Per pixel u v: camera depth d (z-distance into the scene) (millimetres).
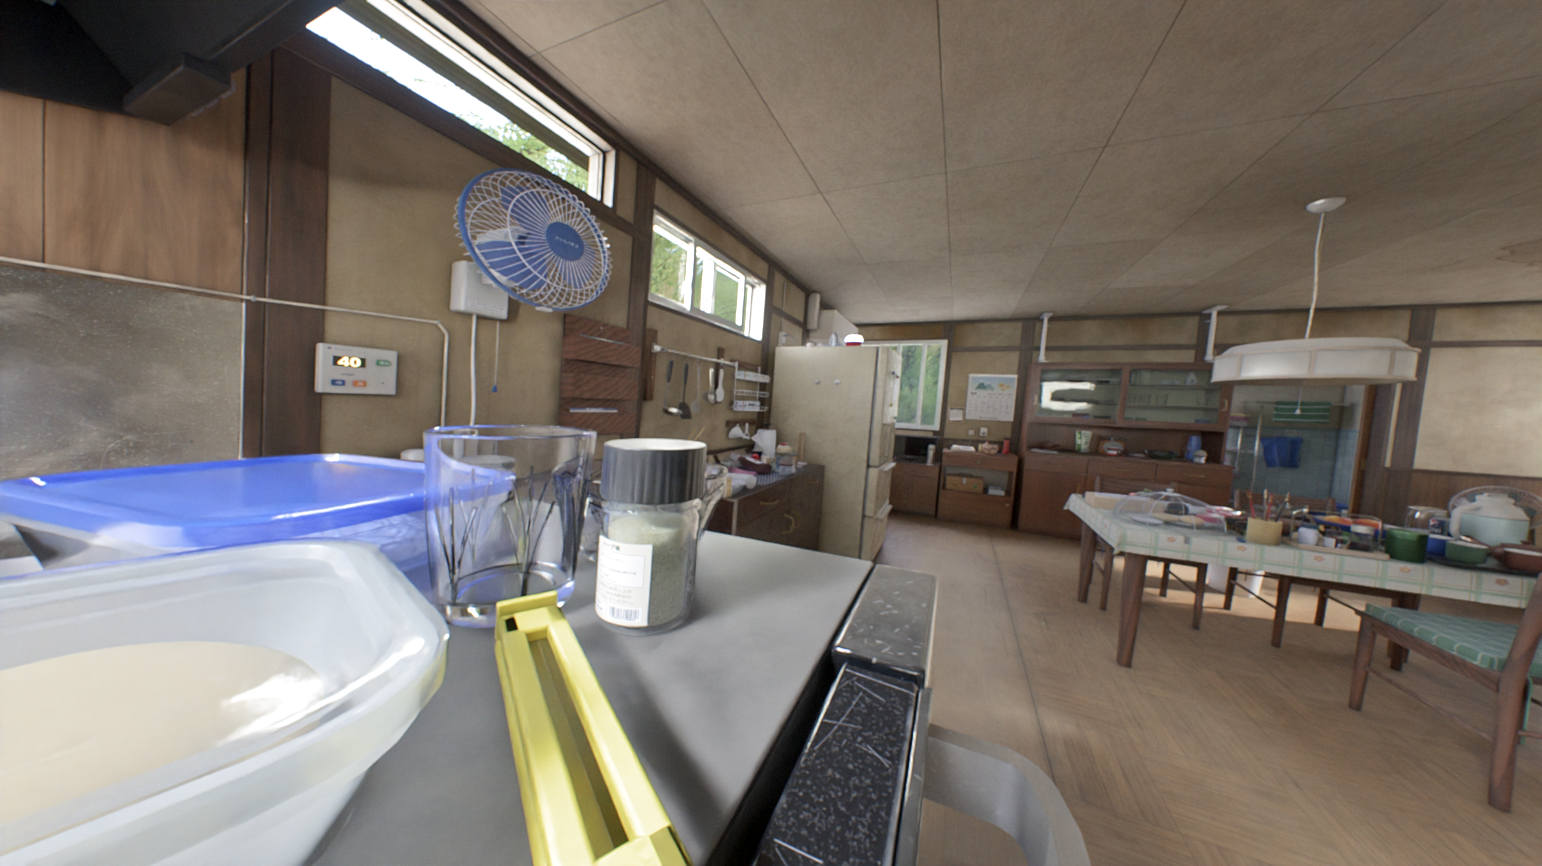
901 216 1999
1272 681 1663
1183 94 1180
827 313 3414
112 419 647
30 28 562
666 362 1845
